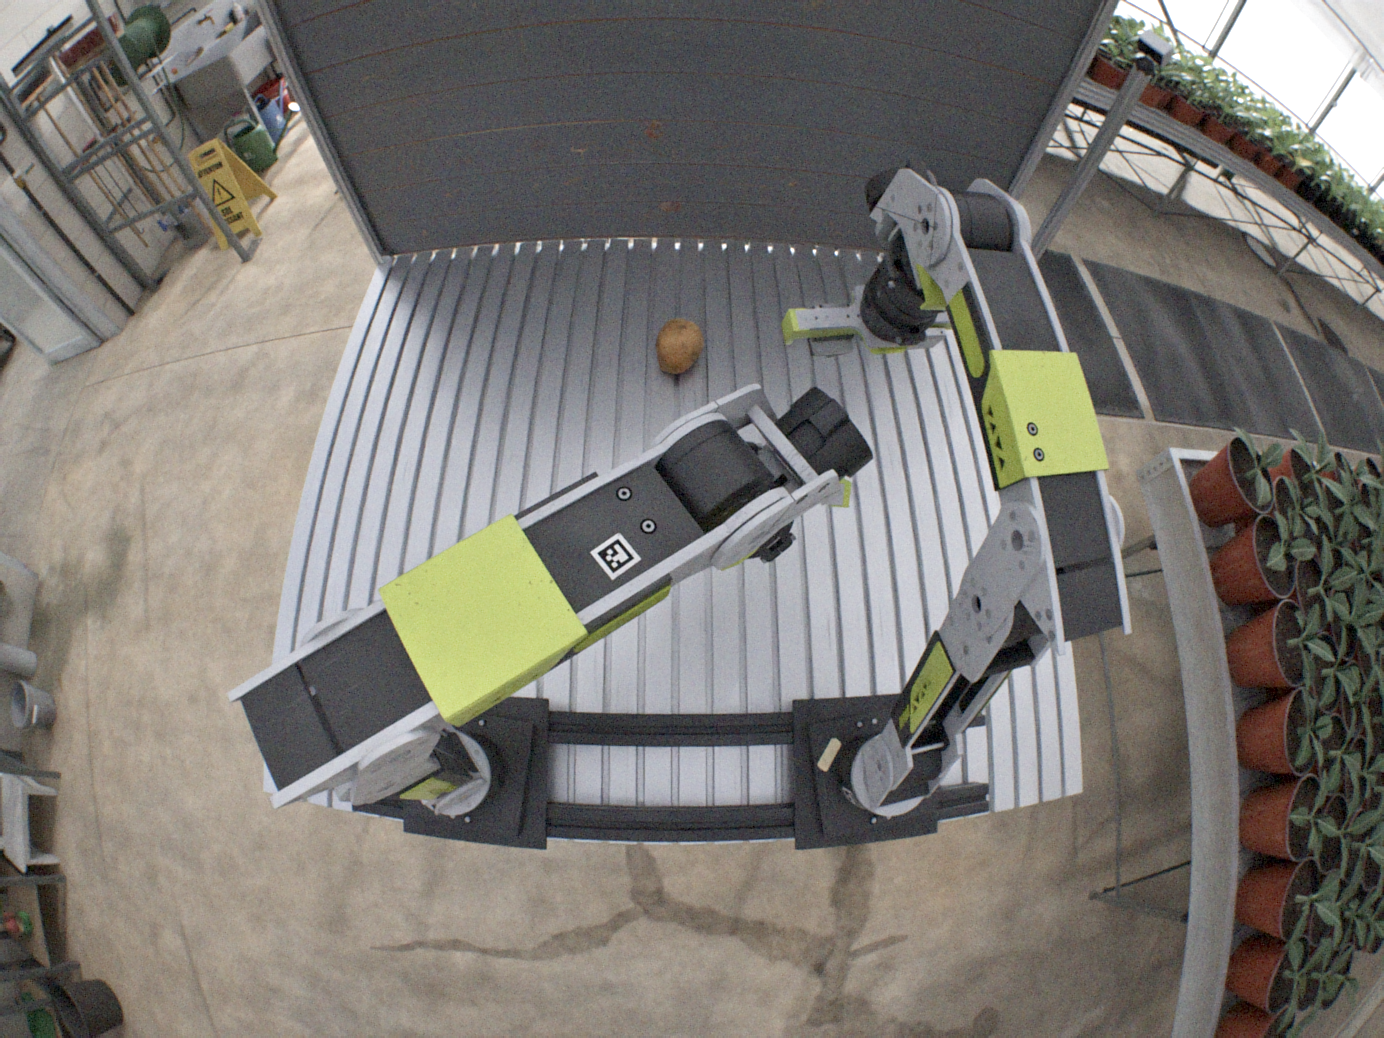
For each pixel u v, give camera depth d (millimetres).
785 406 859
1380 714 633
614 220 944
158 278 2193
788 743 646
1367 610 653
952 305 310
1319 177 1760
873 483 817
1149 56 373
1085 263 2319
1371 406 2295
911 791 525
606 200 898
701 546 272
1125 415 1969
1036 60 557
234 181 1976
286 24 469
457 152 769
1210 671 851
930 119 704
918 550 789
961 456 840
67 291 1616
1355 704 649
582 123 744
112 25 781
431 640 231
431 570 244
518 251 973
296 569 740
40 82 819
